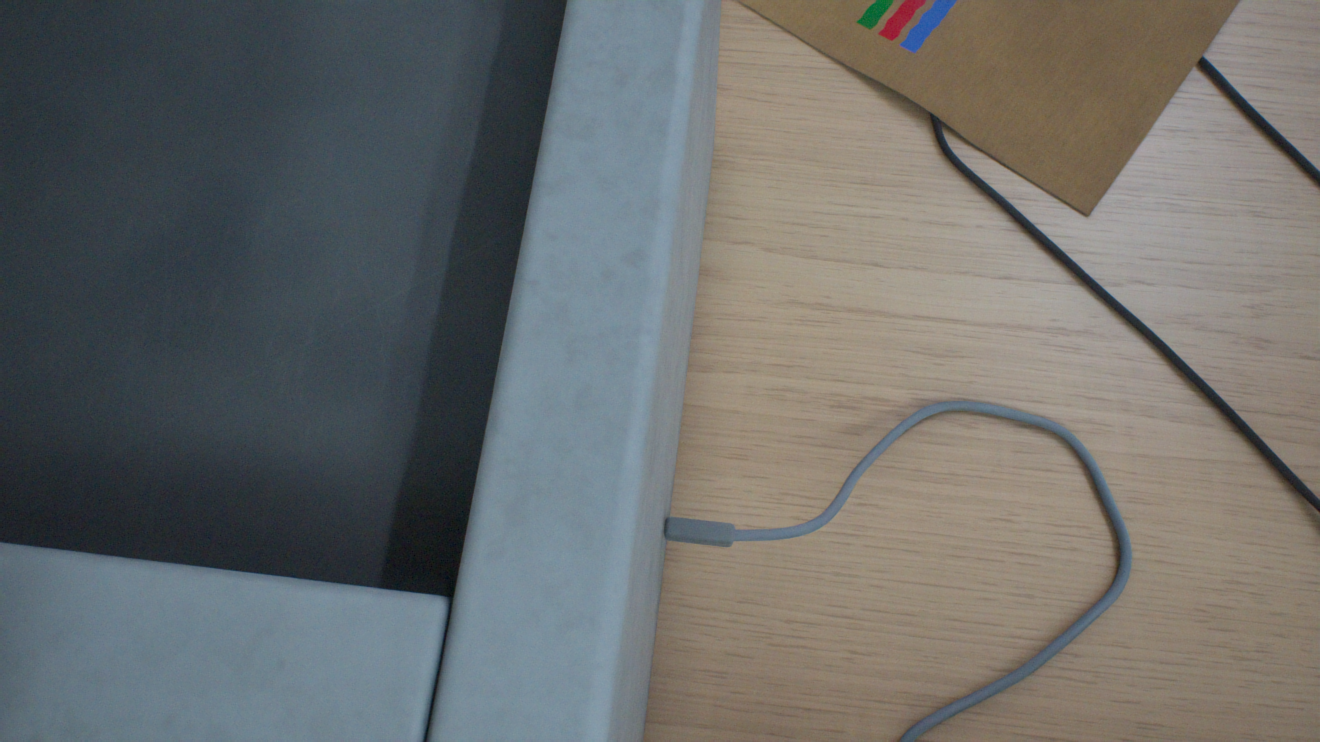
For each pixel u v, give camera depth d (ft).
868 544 1.338
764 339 1.445
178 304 0.861
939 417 1.401
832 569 1.327
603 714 0.614
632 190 0.738
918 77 1.581
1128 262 1.484
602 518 0.652
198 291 0.865
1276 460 1.360
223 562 0.782
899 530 1.345
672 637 1.297
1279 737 1.248
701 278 1.480
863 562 1.330
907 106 1.584
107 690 0.616
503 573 0.639
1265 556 1.328
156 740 0.605
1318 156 1.545
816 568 1.328
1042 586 1.317
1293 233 1.498
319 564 0.781
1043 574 1.322
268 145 0.917
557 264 0.717
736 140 1.564
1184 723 1.255
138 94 0.938
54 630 0.629
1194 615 1.302
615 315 0.703
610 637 0.629
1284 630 1.294
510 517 0.652
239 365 0.840
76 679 0.618
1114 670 1.278
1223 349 1.433
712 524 1.129
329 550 0.785
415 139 0.918
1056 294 1.466
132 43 0.958
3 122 0.928
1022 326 1.449
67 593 0.637
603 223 0.729
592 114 0.762
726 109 1.584
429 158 0.911
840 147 1.558
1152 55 1.601
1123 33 1.616
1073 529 1.343
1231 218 1.508
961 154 1.552
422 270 0.871
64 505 0.799
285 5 0.973
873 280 1.477
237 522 0.793
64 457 0.813
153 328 0.853
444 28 0.962
